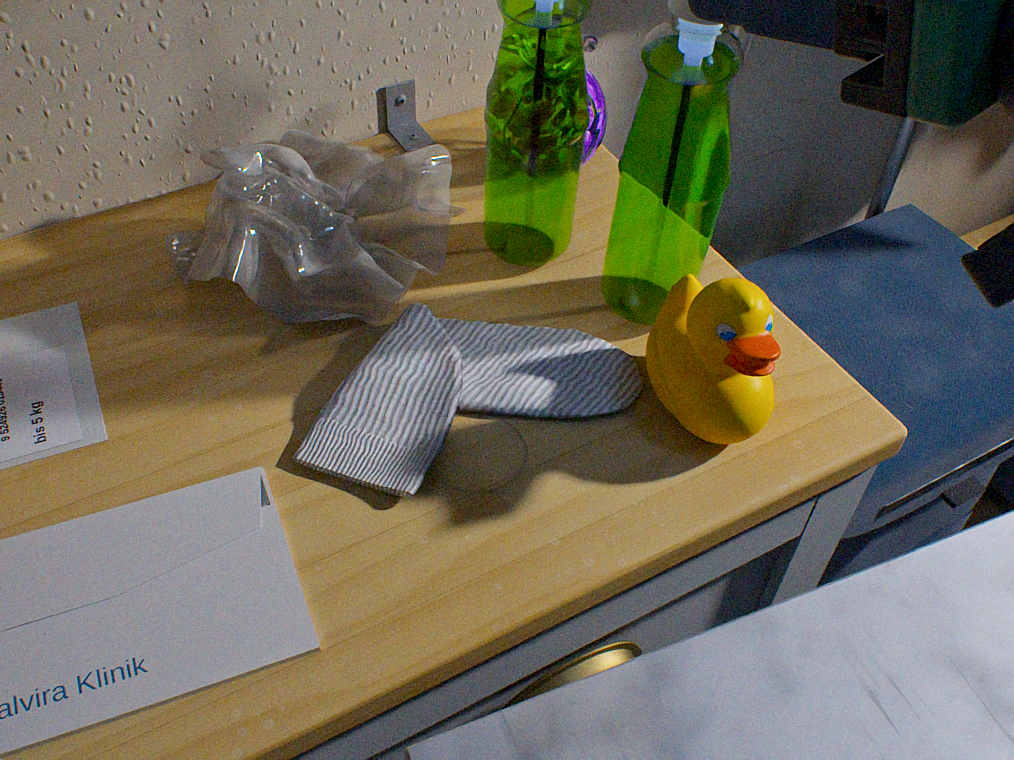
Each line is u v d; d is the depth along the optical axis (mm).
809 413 562
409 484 509
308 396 558
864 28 268
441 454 534
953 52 243
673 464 534
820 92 969
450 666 461
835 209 1121
